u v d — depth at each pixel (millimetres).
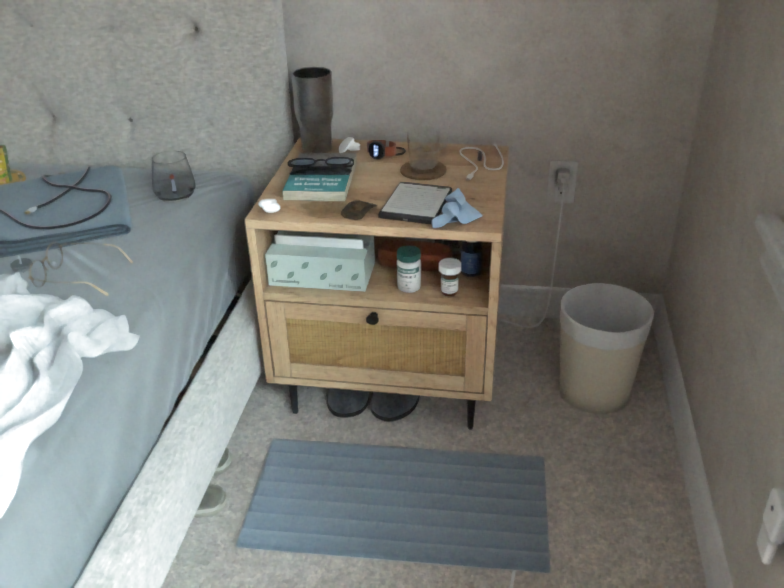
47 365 1246
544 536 1546
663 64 1796
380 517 1595
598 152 1929
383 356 1700
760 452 1253
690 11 1729
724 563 1389
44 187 1813
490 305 1583
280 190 1669
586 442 1774
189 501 1440
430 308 1610
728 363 1460
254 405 1902
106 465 1295
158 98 1890
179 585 1478
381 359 1705
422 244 1729
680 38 1761
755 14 1436
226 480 1699
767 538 1125
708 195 1690
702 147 1772
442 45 1849
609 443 1770
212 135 1952
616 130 1894
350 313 1647
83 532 1237
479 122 1934
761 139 1353
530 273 2138
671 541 1540
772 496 1111
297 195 1622
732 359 1437
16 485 1075
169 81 1862
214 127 1953
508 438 1790
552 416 1849
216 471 1706
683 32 1754
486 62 1854
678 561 1501
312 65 1922
